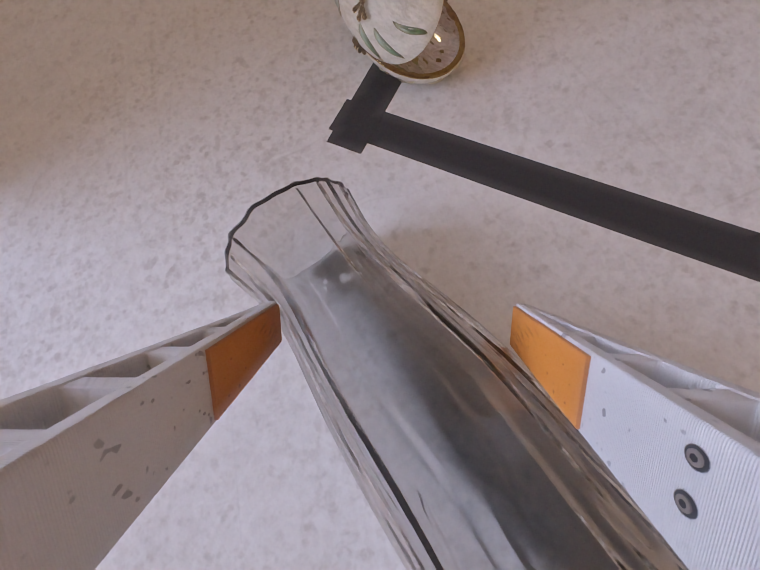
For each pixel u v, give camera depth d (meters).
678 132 0.176
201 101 0.222
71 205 0.211
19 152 0.229
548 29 0.204
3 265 0.205
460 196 0.181
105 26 0.254
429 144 0.192
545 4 0.209
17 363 0.186
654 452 0.052
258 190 0.198
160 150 0.215
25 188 0.220
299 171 0.198
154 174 0.210
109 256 0.198
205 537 0.150
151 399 0.056
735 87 0.178
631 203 0.168
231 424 0.162
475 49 0.206
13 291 0.199
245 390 0.166
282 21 0.233
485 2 0.216
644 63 0.189
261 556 0.146
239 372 0.085
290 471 0.153
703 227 0.161
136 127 0.223
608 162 0.176
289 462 0.155
